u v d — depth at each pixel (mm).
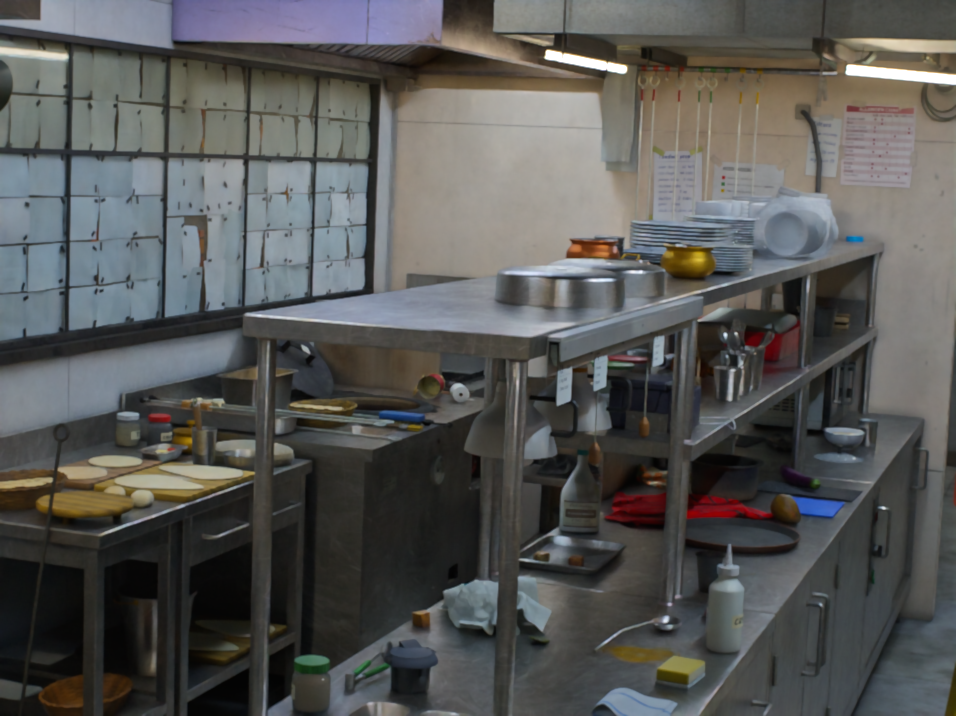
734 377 4498
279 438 5448
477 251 7516
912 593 7001
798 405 5325
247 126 6349
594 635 3518
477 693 3103
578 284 3159
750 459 5103
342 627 5424
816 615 4401
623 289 3240
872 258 6859
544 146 7363
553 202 7373
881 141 6867
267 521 2834
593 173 7299
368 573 5442
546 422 3171
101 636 4296
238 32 5655
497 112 7421
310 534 5431
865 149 6893
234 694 5674
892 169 6862
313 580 5444
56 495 4449
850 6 5051
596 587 3914
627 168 7196
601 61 6248
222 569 5556
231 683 5790
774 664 3796
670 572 3769
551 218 7383
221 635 5242
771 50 6140
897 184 6859
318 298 7000
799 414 5327
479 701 3058
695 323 3776
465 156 7492
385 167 7553
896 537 6273
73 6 5186
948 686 6095
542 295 3163
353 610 5405
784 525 4686
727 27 5185
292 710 2964
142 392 5711
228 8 5659
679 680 3180
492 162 7452
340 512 5387
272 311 2838
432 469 5883
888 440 6263
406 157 7589
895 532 6222
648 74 7174
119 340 5522
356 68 6903
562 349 2689
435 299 3217
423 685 3090
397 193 7621
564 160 7338
